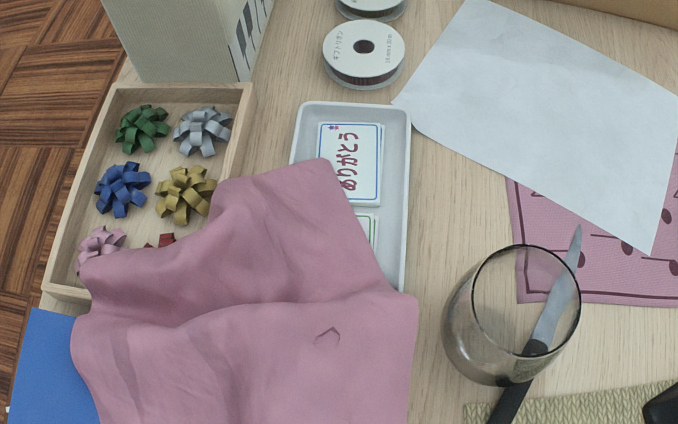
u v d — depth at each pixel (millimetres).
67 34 1594
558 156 447
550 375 367
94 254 397
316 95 489
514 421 352
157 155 466
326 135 457
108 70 1490
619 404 348
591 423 345
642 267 397
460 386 370
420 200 437
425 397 368
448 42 512
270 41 524
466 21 526
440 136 462
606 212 421
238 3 424
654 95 475
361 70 473
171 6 377
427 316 395
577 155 447
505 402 351
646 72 492
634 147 449
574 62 497
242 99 455
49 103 1455
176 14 385
